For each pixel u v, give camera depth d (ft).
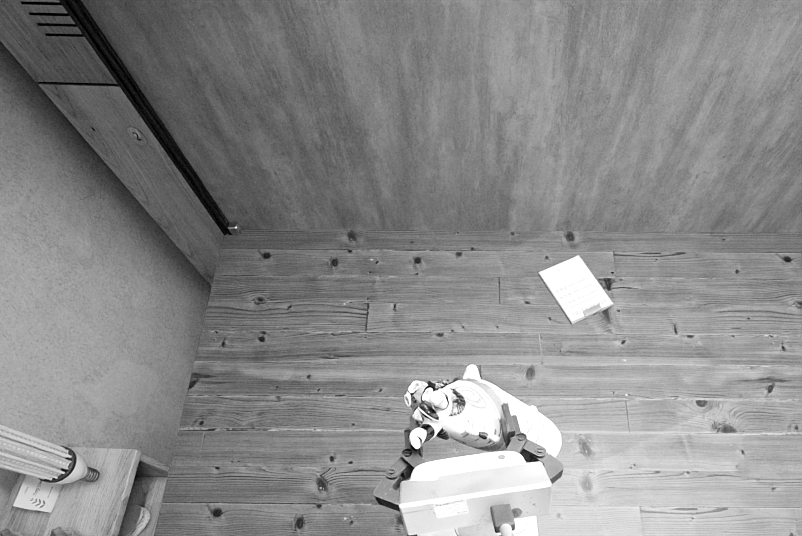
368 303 2.833
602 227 2.979
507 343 2.744
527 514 0.767
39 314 3.559
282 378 2.669
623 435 2.557
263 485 2.466
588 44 1.999
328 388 2.649
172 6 1.882
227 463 2.505
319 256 2.946
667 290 2.864
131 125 3.398
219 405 2.614
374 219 2.932
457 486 0.744
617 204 2.805
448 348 2.733
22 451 2.735
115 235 4.248
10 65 3.282
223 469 2.494
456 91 2.188
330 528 2.392
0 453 2.620
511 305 2.829
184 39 1.994
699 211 2.851
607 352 2.724
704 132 2.370
